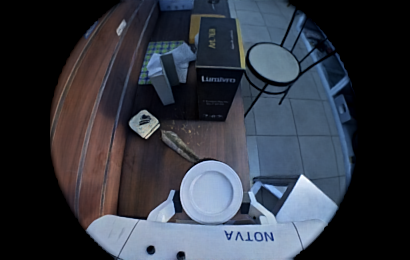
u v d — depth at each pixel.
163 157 0.446
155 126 0.453
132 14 0.439
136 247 0.080
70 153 0.241
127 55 0.448
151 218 0.112
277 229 0.091
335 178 1.048
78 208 0.244
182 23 0.675
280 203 0.517
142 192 0.410
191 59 0.575
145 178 0.424
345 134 1.116
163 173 0.430
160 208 0.123
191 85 0.539
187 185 0.132
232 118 0.492
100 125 0.336
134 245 0.082
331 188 1.021
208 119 0.480
